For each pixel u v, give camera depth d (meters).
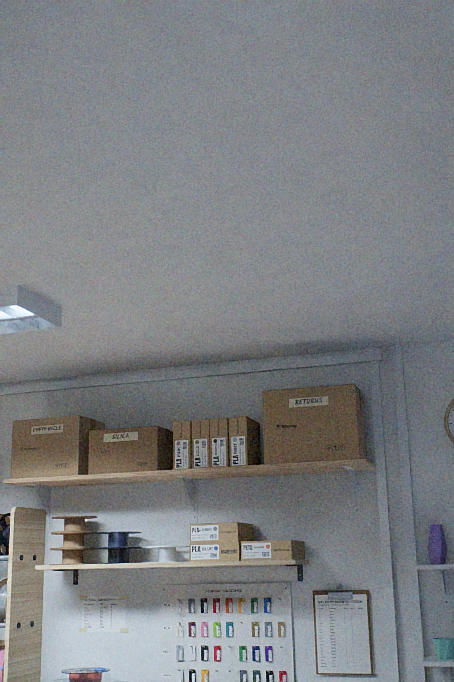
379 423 3.618
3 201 2.180
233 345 3.636
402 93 1.718
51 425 3.829
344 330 3.439
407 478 3.532
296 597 3.577
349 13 1.466
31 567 3.856
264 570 3.645
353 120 1.818
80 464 3.757
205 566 3.727
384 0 1.434
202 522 3.778
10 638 3.648
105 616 3.813
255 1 1.430
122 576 3.834
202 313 3.171
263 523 3.693
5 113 1.762
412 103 1.756
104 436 3.737
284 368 3.800
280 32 1.514
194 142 1.898
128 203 2.207
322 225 2.375
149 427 3.682
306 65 1.615
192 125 1.825
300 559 3.515
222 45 1.548
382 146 1.934
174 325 3.320
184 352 3.737
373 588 3.491
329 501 3.628
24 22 1.472
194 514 3.792
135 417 3.996
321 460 3.421
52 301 2.994
